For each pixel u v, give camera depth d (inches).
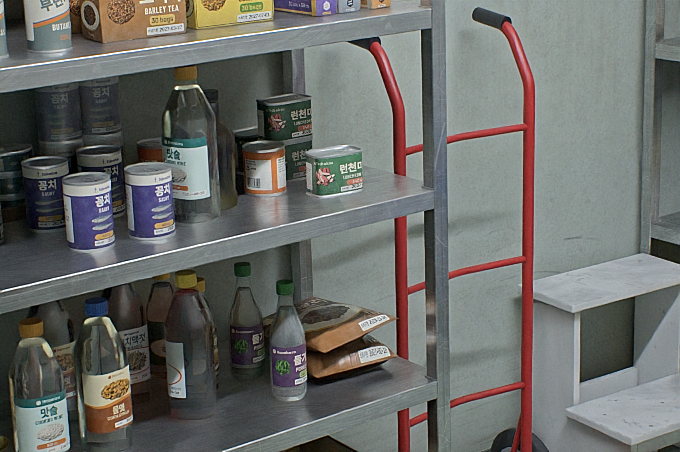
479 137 121.38
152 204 94.30
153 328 109.00
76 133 102.16
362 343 110.92
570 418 135.55
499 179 134.58
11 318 107.55
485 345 137.69
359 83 122.67
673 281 137.53
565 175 139.71
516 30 132.23
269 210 101.06
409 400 107.50
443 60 102.98
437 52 102.51
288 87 116.55
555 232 140.41
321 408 104.51
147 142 107.64
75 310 110.62
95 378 95.64
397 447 133.43
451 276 122.71
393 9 101.49
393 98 114.52
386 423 132.03
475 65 130.08
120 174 100.39
